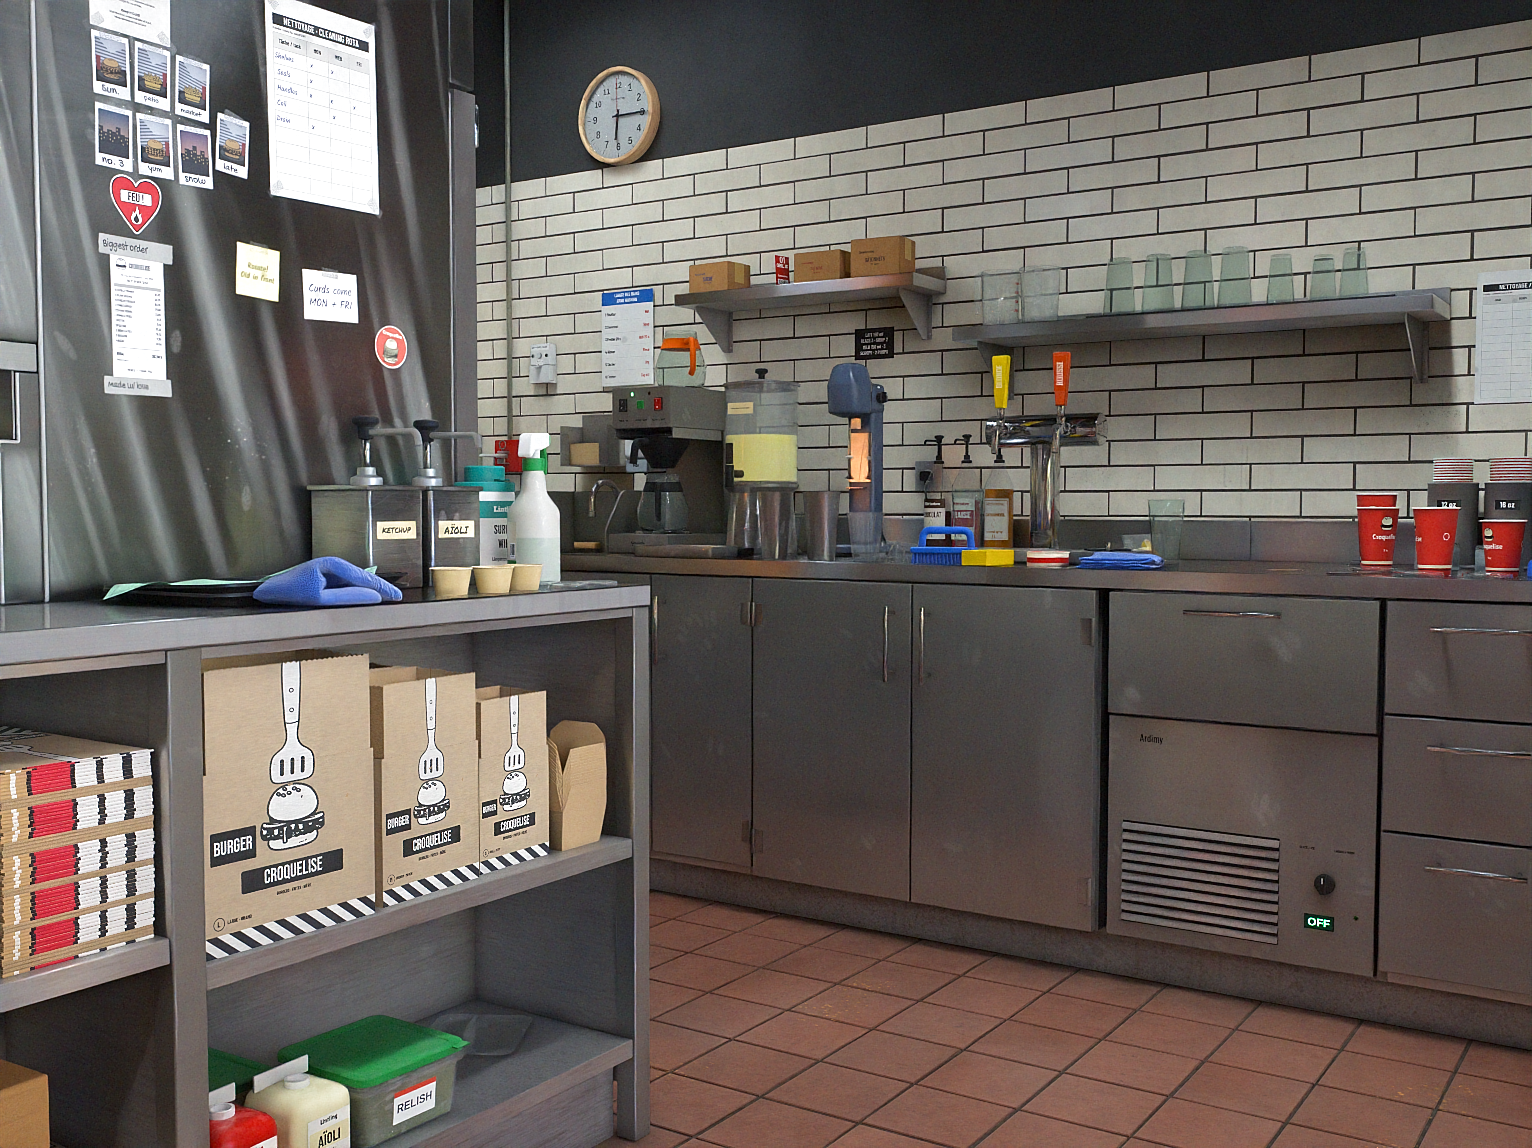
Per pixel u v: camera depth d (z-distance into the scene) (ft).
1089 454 12.828
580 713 8.016
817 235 14.247
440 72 8.151
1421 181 11.277
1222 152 12.093
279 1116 6.166
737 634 12.203
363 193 7.724
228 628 5.674
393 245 7.907
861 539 13.349
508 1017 8.224
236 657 6.365
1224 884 10.099
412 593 7.029
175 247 6.816
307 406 7.466
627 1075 7.925
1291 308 11.105
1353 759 9.603
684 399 13.472
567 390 16.074
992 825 10.990
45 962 5.189
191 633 5.539
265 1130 5.988
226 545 7.092
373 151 7.771
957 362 13.487
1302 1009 10.009
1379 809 9.600
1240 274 12.056
